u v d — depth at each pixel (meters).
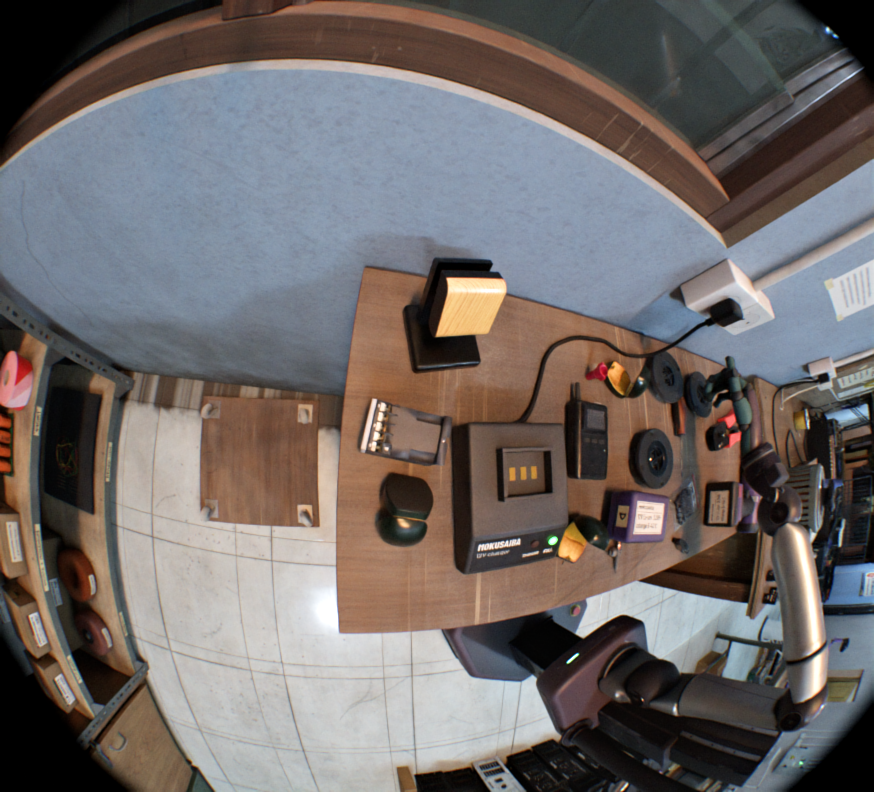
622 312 0.462
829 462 0.726
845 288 0.234
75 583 0.376
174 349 0.622
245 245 0.309
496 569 0.299
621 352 0.466
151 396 0.829
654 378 0.458
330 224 0.296
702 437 0.518
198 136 0.150
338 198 0.261
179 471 0.822
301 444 0.994
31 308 0.251
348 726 0.749
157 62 0.065
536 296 0.439
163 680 0.508
